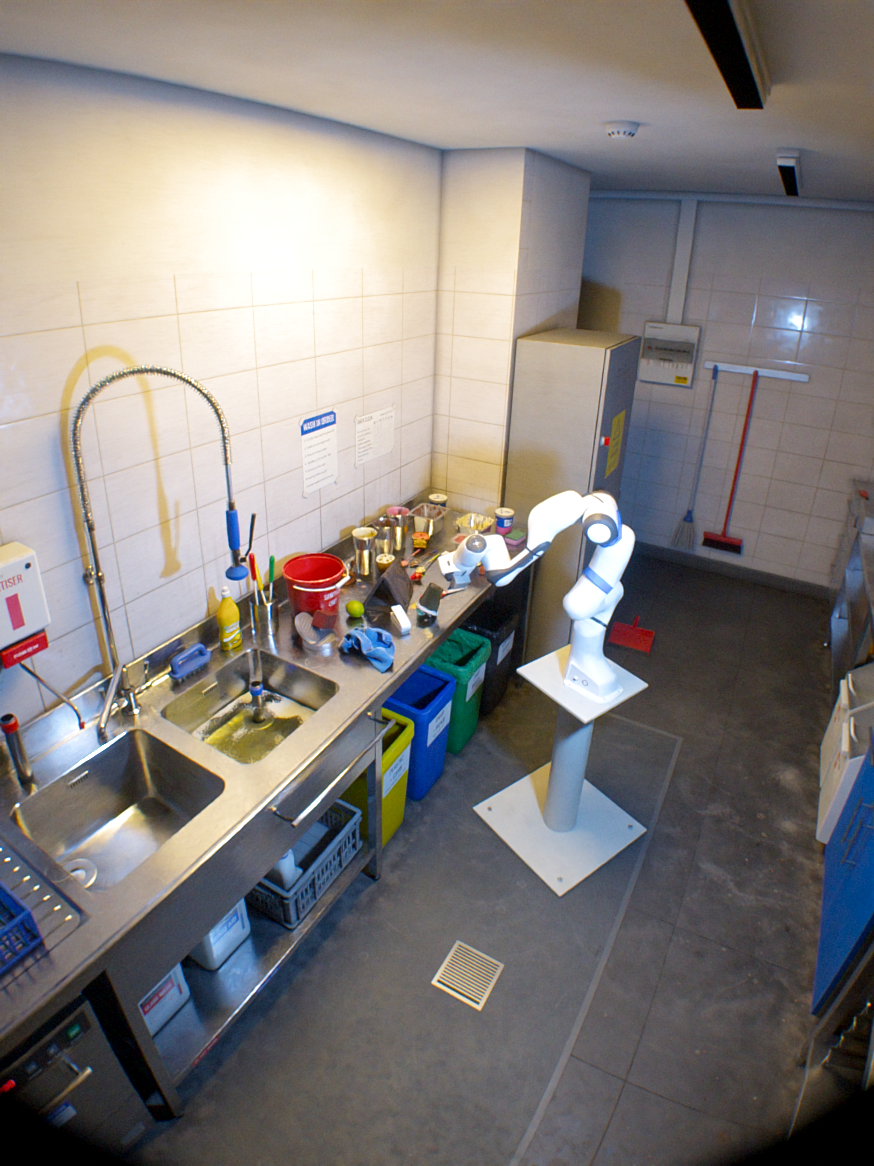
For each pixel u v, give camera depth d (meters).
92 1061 1.215
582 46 1.234
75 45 1.211
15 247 1.360
